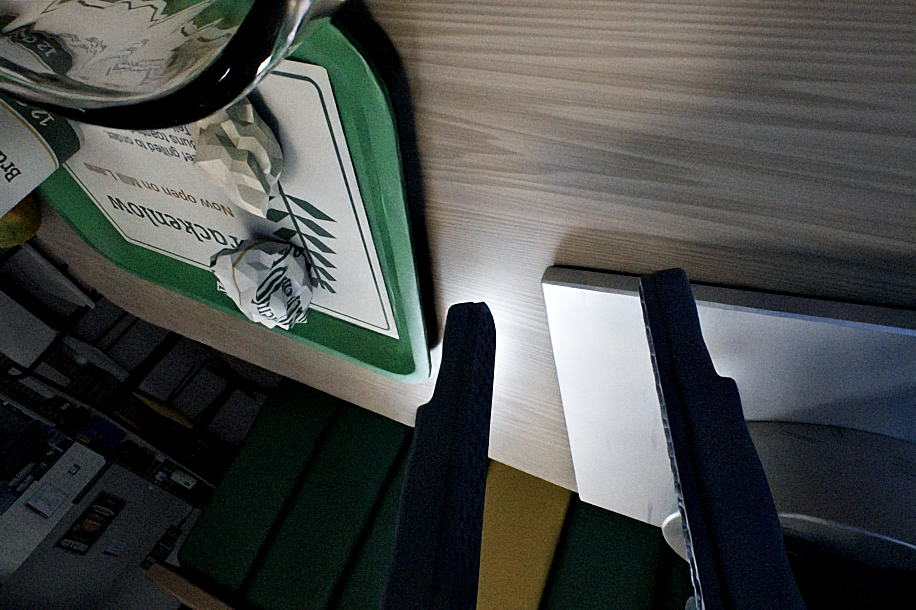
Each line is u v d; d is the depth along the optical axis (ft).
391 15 0.549
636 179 0.577
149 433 21.470
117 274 1.740
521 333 0.932
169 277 1.392
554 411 1.123
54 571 19.109
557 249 0.720
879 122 0.433
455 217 0.760
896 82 0.407
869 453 0.659
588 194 0.622
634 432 0.955
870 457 0.655
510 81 0.549
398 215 0.713
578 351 0.823
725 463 0.285
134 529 22.171
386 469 3.061
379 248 0.900
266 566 2.869
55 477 19.875
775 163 0.497
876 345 0.563
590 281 0.700
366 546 2.841
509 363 1.040
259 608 2.776
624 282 0.683
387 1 0.538
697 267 0.638
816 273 0.572
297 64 0.644
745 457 0.284
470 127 0.619
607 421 0.967
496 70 0.546
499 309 0.901
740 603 0.240
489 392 0.437
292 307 1.034
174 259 1.371
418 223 0.809
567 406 0.989
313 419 3.294
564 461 1.325
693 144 0.517
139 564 22.214
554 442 1.257
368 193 0.792
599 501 1.327
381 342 1.196
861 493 0.631
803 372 0.643
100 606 21.281
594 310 0.725
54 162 0.996
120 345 16.065
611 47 0.478
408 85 0.610
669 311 0.371
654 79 0.484
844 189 0.488
